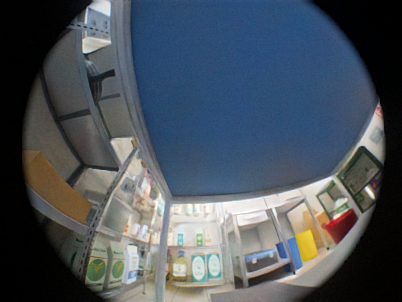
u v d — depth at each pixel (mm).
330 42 126
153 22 153
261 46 201
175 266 686
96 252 244
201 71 251
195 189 612
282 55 208
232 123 355
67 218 162
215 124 355
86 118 361
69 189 212
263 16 142
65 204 177
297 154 479
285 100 300
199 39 196
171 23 162
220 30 181
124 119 809
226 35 189
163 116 327
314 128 373
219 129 368
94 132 416
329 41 126
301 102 299
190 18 158
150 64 226
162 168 482
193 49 212
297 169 576
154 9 128
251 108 322
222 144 410
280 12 121
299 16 111
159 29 169
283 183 674
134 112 269
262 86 275
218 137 389
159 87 269
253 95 294
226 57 227
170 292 488
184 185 580
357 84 181
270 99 301
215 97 298
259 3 116
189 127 358
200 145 408
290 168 556
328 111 311
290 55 204
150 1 109
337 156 560
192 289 599
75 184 438
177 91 281
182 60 229
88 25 130
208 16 156
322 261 187
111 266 280
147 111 311
